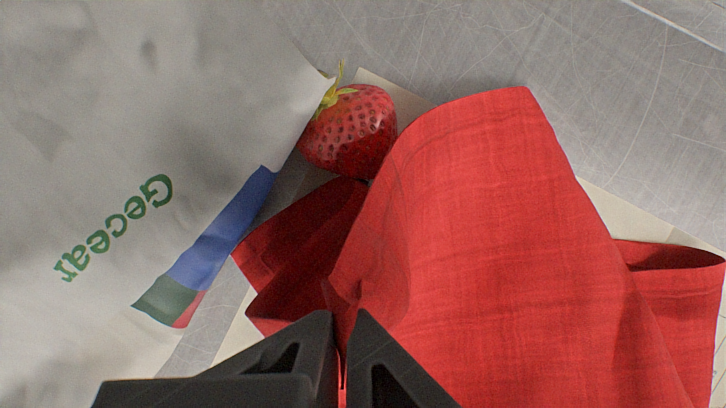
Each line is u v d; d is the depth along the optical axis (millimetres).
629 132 221
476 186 217
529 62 222
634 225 222
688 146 219
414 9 225
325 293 126
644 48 218
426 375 106
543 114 214
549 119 223
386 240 145
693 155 219
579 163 223
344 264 127
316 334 108
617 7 218
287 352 106
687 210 220
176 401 75
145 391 77
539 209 216
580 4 219
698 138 218
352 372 108
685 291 210
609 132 221
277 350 105
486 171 215
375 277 130
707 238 220
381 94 201
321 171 232
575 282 212
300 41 230
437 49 225
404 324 225
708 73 216
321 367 93
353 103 199
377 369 111
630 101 220
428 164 201
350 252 131
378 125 193
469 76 225
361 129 191
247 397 75
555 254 215
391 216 157
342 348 113
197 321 242
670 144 219
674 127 219
